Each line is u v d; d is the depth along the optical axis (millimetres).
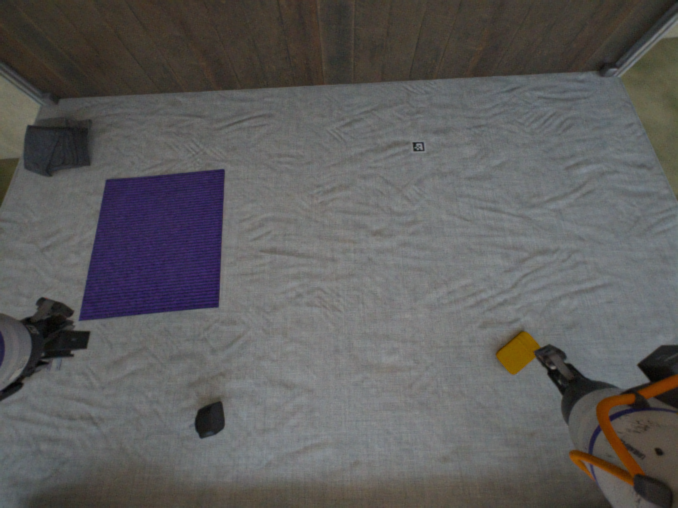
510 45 755
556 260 664
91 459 568
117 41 714
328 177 756
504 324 622
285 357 616
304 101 842
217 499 540
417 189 736
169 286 672
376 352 613
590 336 609
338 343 622
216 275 676
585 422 245
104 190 762
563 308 629
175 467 558
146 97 868
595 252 667
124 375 616
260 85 853
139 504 541
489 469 540
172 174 771
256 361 616
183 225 721
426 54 773
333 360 611
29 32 687
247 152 791
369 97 838
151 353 629
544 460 541
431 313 635
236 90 865
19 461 571
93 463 565
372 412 577
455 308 637
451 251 679
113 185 767
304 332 632
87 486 553
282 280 671
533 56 788
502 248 677
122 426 585
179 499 542
